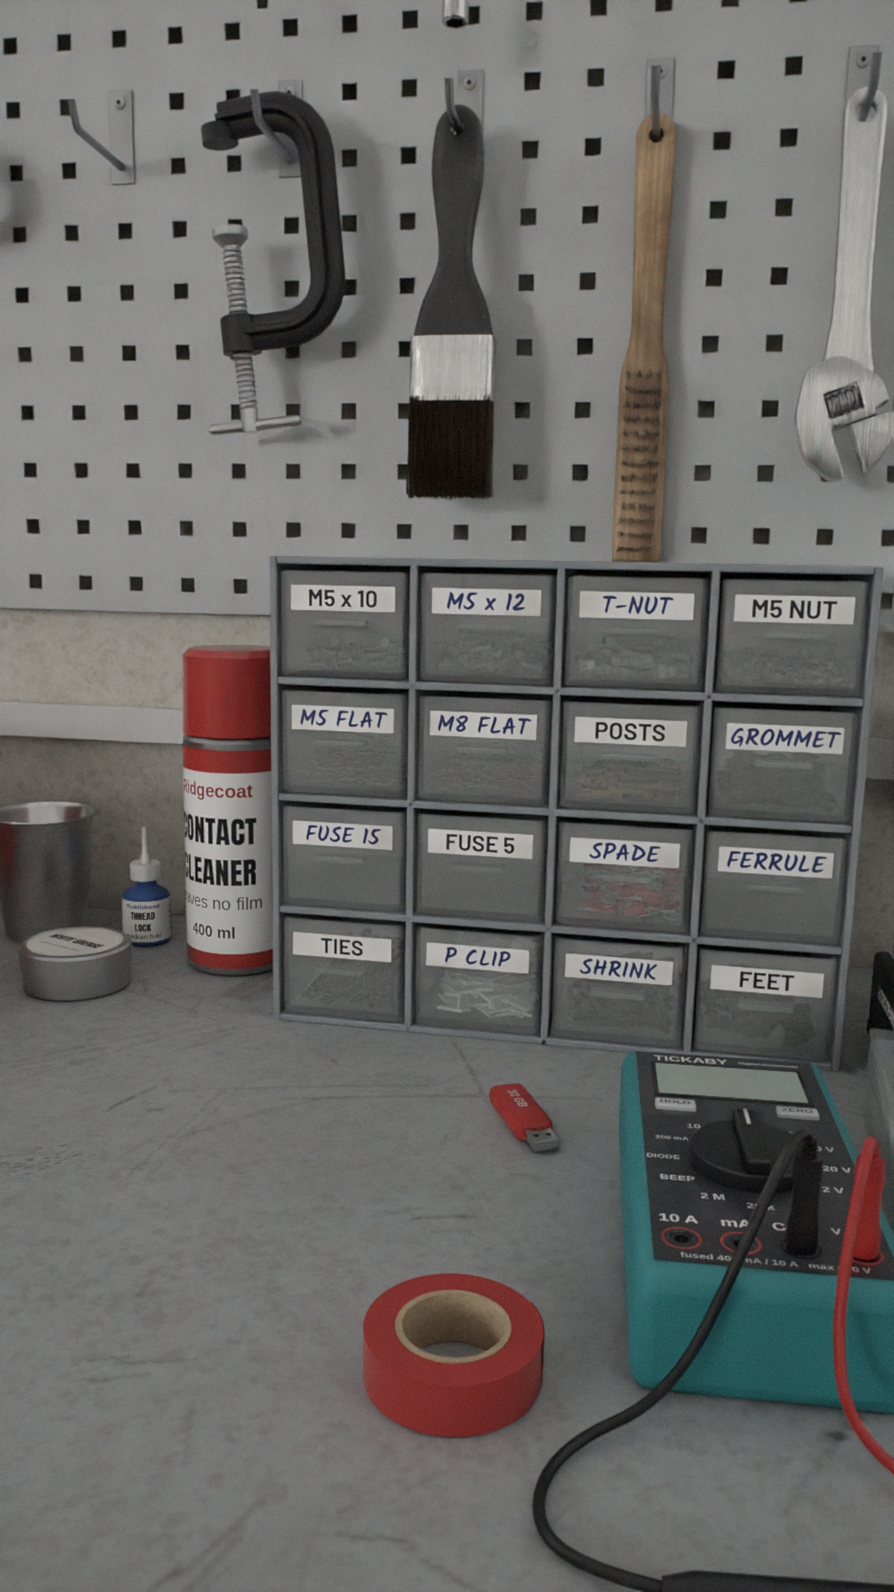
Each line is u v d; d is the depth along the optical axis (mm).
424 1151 540
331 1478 348
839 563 747
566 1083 613
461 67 736
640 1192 425
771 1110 487
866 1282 373
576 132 731
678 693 612
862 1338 371
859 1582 303
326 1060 636
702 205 725
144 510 828
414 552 797
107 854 903
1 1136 548
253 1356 401
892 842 790
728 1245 391
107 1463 353
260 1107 581
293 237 775
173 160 799
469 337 719
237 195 777
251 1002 716
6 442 838
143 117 779
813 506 744
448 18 679
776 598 594
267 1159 531
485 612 624
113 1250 460
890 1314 368
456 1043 661
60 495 838
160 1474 349
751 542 755
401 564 627
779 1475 353
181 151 778
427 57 739
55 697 888
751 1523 335
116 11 770
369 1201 498
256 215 777
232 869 744
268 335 749
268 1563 319
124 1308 425
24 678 890
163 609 839
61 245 805
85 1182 509
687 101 716
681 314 738
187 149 777
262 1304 428
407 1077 617
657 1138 462
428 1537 328
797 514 746
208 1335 411
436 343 723
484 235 752
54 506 840
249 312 789
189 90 770
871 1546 328
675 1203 415
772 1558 323
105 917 878
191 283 793
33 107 792
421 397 730
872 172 669
